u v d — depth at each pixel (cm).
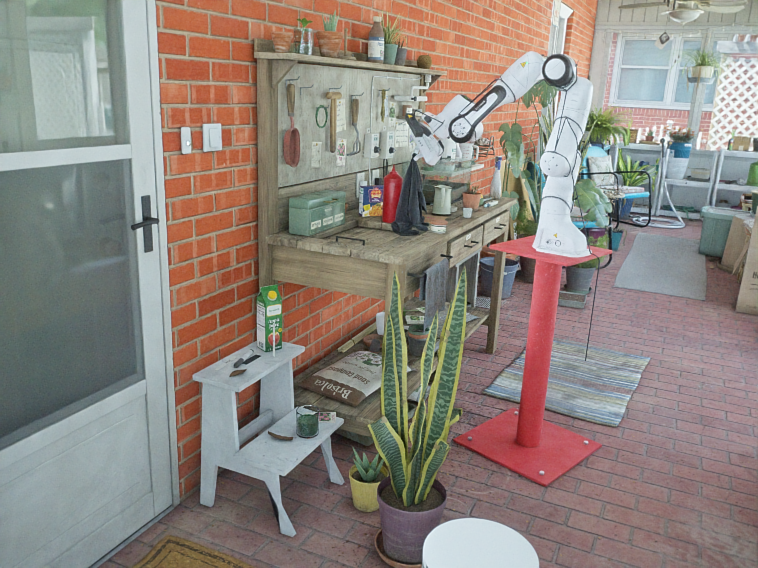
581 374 354.9
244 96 229.2
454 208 309.6
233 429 217.7
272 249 250.7
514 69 242.3
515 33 528.1
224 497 237.5
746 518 239.0
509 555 148.9
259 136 238.2
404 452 206.6
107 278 187.5
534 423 274.3
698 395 337.4
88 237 179.2
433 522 202.7
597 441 287.7
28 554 178.3
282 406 250.9
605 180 767.1
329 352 319.4
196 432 235.2
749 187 797.7
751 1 789.5
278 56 225.6
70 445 185.4
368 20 302.1
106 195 182.5
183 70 200.6
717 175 810.0
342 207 268.8
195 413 232.5
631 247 665.3
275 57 226.2
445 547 150.5
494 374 351.3
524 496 246.4
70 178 171.0
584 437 288.0
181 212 209.7
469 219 294.8
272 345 238.1
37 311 168.3
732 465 273.6
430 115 261.8
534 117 635.4
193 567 201.8
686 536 227.7
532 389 270.4
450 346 192.4
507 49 514.7
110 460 200.3
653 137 850.3
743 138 799.3
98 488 197.7
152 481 218.2
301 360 295.5
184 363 223.3
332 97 269.3
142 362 206.6
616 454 278.4
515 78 242.2
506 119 544.6
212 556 206.3
